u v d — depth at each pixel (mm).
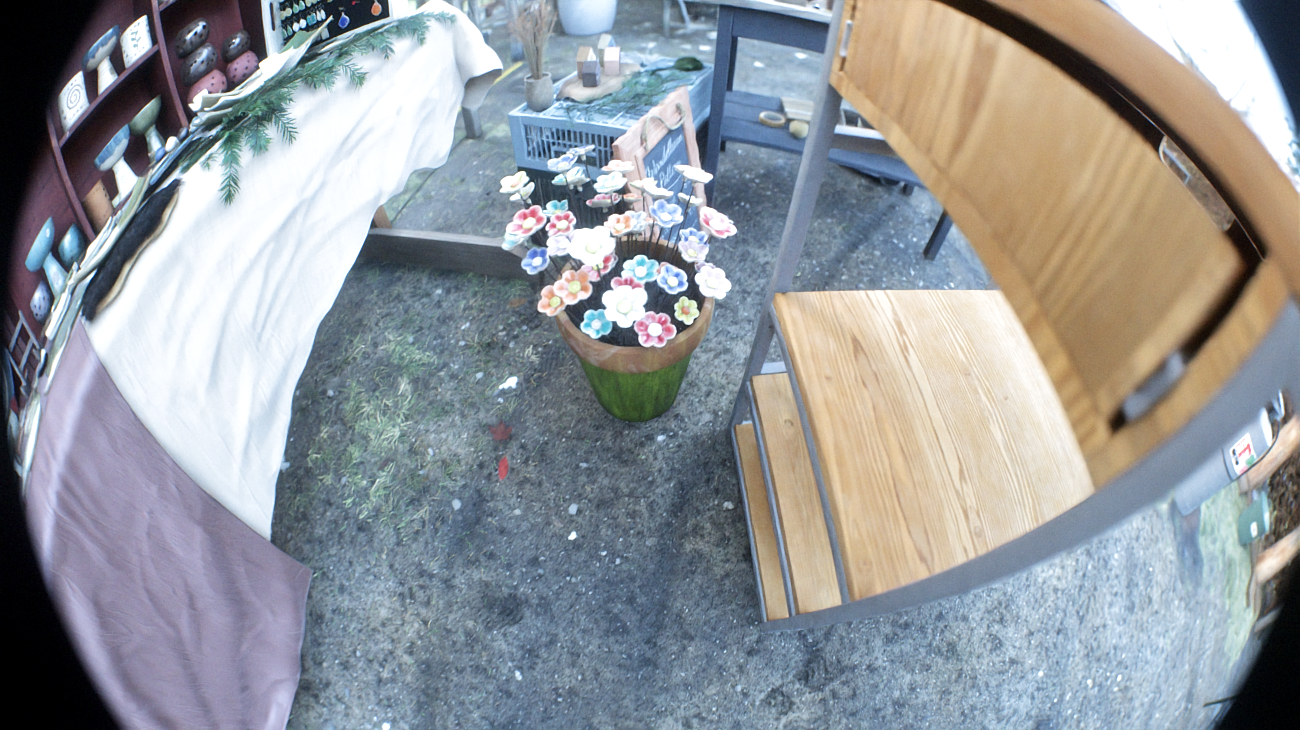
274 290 495
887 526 441
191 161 322
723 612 788
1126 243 111
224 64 569
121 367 202
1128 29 66
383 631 686
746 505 886
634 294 597
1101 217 124
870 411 531
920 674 668
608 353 750
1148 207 93
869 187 1714
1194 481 696
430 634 705
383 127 654
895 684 663
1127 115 292
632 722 639
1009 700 570
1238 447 451
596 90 1044
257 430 481
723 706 664
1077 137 126
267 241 454
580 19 2919
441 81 792
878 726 605
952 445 501
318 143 507
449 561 812
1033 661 619
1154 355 99
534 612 768
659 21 3402
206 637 272
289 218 492
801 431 757
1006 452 491
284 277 516
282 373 539
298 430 949
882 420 524
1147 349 104
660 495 939
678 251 900
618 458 986
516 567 822
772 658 725
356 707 552
